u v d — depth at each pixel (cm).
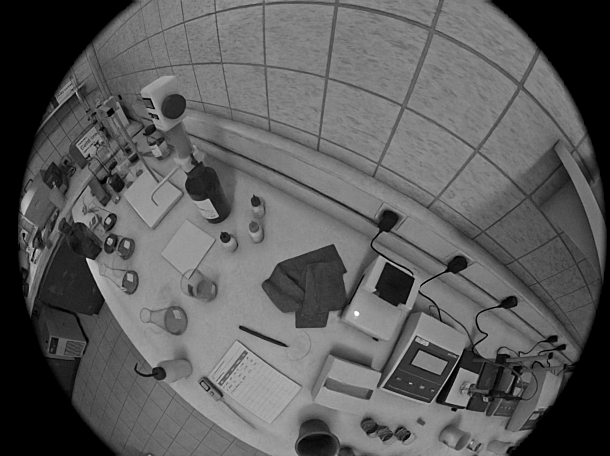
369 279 44.4
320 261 56.5
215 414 35.4
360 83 27.6
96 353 88.4
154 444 62.8
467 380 37.8
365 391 37.7
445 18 10.8
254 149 51.5
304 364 45.1
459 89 18.9
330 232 62.4
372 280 44.3
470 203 33.2
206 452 73.5
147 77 47.9
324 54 25.5
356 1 14.6
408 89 24.1
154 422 75.9
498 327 49.8
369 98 29.3
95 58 38.7
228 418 35.5
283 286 52.6
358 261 58.8
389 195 42.1
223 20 23.0
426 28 13.9
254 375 42.1
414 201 42.1
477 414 34.3
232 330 47.3
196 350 43.4
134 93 62.8
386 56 21.2
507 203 26.6
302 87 33.6
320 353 46.7
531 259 29.1
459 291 55.6
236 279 53.7
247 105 44.4
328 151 45.3
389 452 31.8
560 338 26.7
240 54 30.9
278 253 58.1
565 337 24.5
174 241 56.1
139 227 57.5
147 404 82.9
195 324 46.6
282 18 21.0
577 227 10.3
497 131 19.4
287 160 48.5
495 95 15.5
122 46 31.6
